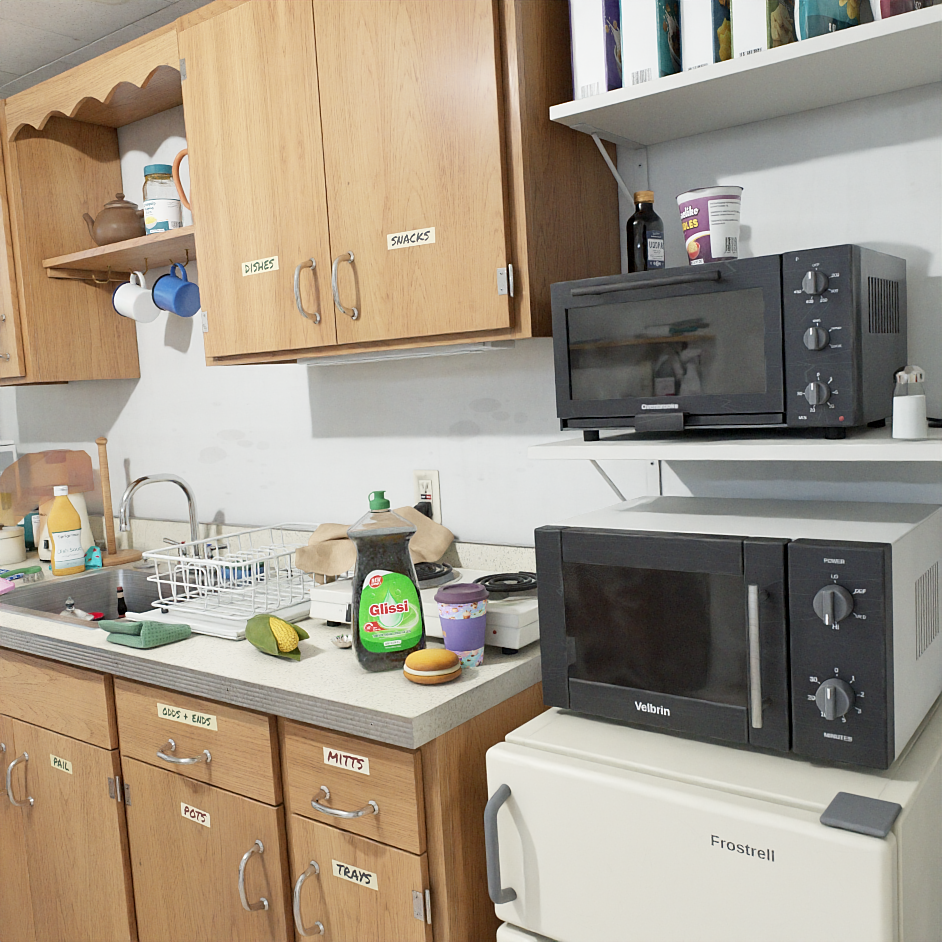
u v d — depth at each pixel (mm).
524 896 1212
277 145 1675
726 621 1175
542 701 1457
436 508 1965
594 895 1146
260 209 1720
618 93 1327
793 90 1321
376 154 1539
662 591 1224
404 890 1290
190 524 2280
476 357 1863
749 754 1155
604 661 1290
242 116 1721
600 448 1285
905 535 1107
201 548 2440
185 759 1509
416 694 1300
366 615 1401
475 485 1902
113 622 1649
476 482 1899
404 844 1279
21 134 2279
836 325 1121
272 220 1705
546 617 1307
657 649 1238
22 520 2761
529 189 1410
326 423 2140
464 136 1429
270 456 2269
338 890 1373
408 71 1480
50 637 1740
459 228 1455
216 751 1516
